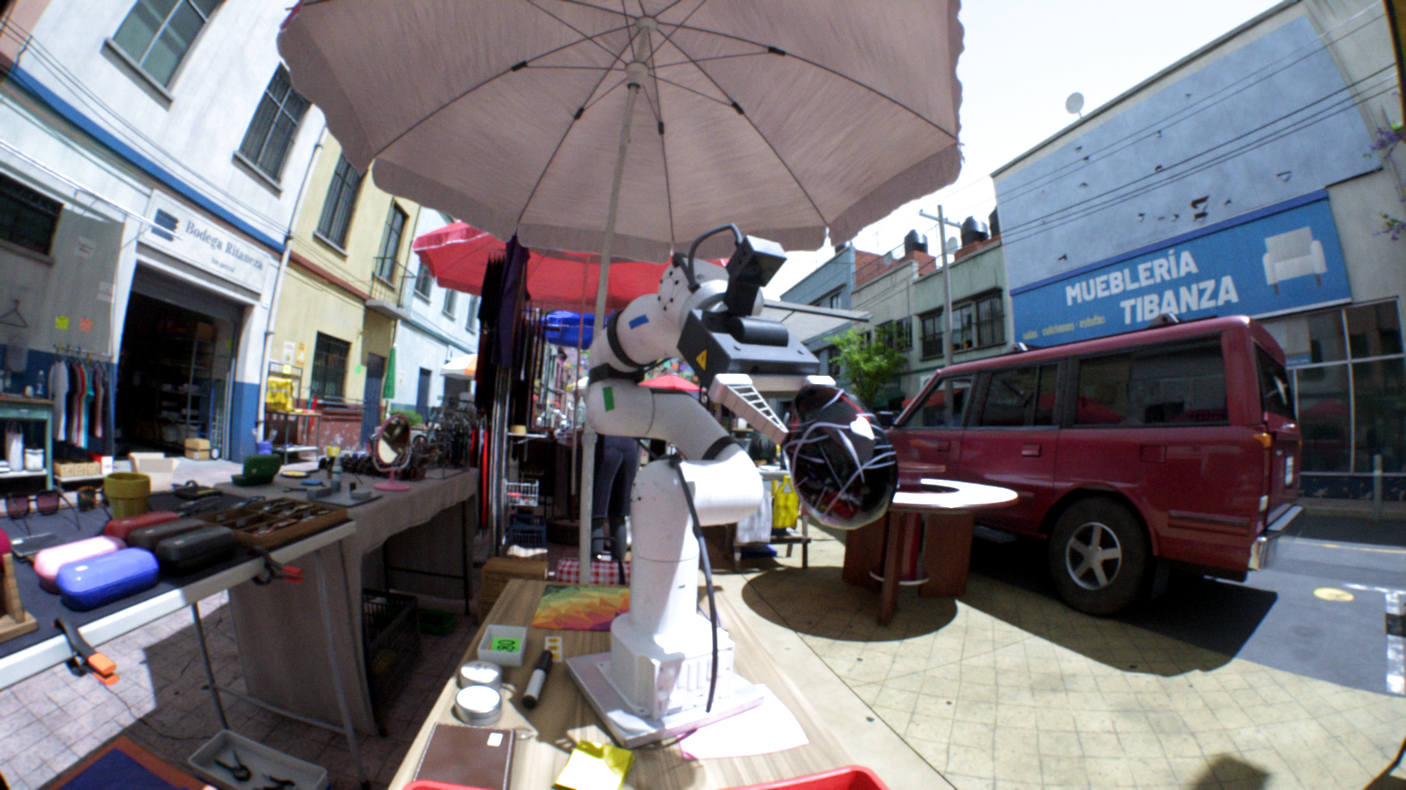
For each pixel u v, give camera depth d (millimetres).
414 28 954
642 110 1789
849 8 963
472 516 2044
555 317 5291
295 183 4561
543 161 1931
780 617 2351
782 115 1637
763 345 406
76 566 149
